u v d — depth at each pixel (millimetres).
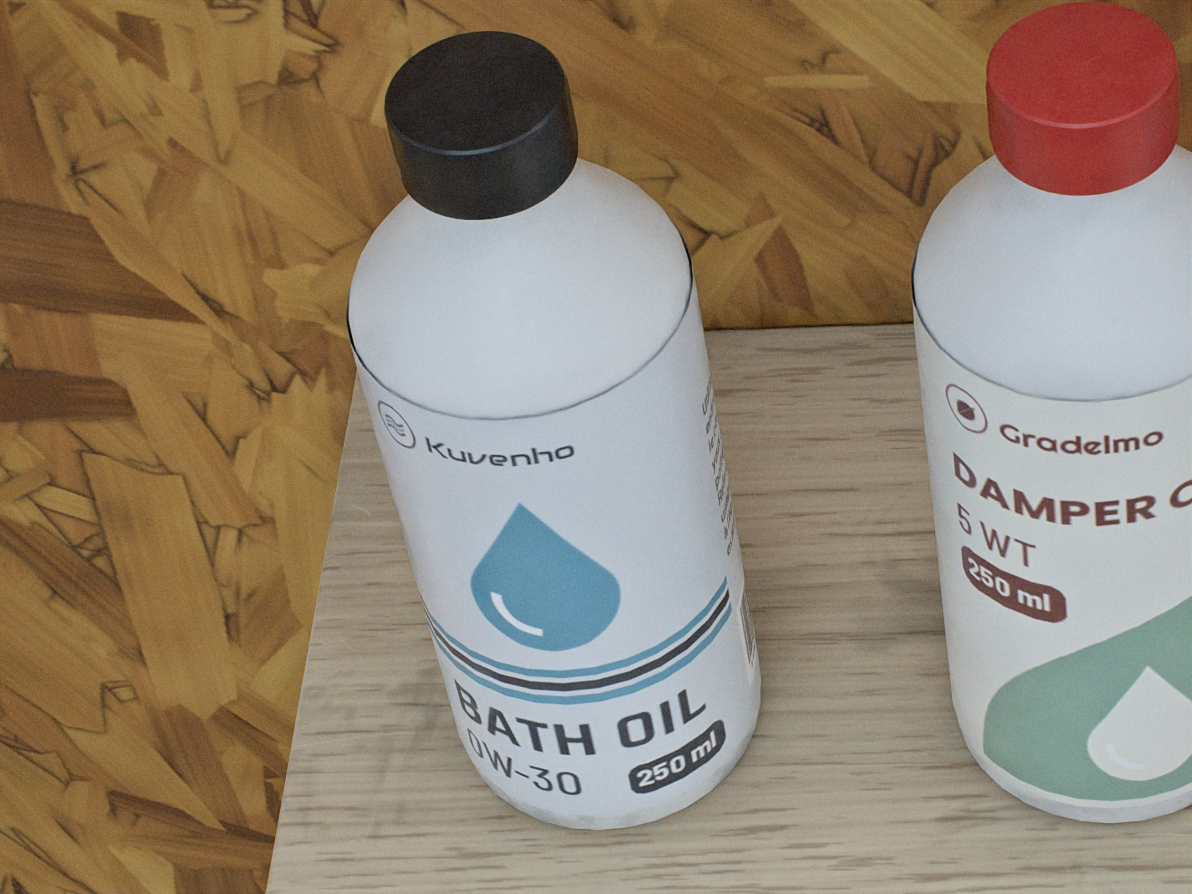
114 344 721
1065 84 506
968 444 544
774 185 672
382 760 639
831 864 610
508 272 531
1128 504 541
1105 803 600
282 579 776
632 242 542
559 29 646
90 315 715
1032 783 603
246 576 776
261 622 788
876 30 640
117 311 713
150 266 703
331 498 753
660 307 542
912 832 612
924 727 627
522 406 536
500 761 612
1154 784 596
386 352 542
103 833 857
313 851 627
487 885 617
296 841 629
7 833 861
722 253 687
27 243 700
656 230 548
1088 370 521
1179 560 554
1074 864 603
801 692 636
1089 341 520
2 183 688
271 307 709
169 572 777
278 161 677
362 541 675
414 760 638
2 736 830
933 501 577
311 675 654
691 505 570
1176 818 607
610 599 571
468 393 536
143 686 810
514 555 562
